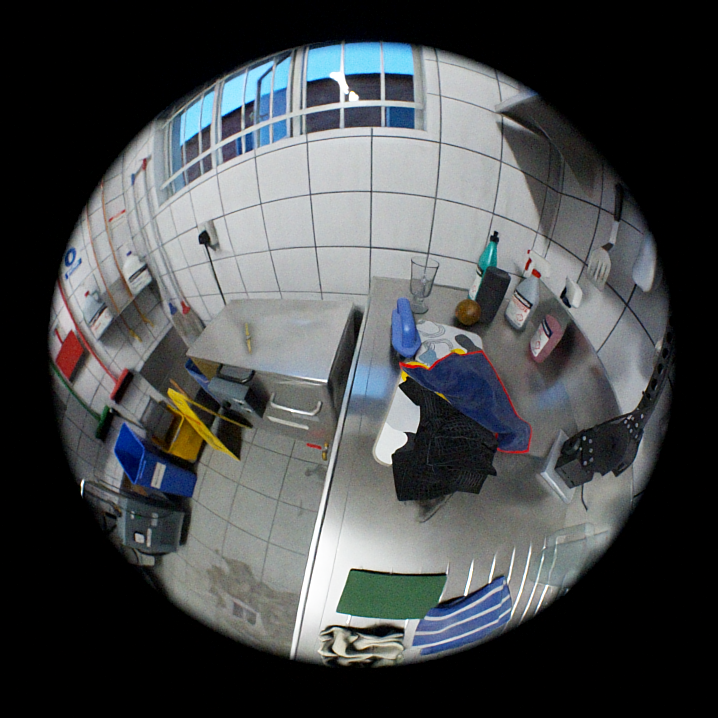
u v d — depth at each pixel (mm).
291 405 647
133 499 251
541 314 487
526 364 416
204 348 568
